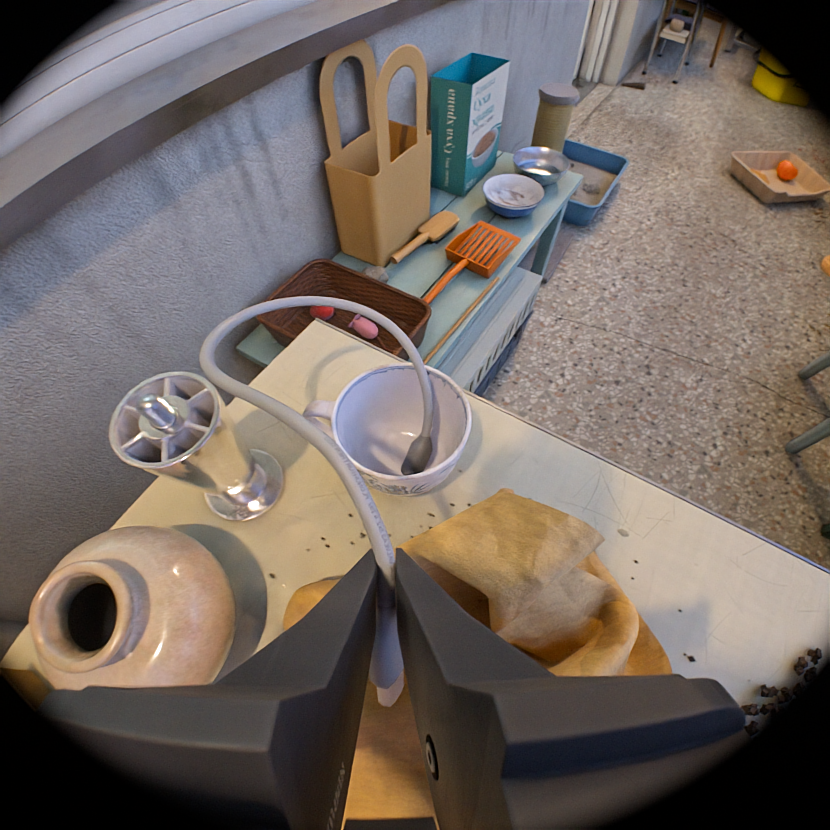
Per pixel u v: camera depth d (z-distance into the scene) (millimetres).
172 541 179
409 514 235
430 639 72
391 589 107
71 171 358
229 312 700
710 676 186
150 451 170
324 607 83
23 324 427
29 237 390
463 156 857
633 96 2173
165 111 403
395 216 770
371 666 111
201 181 533
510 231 877
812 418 1125
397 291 695
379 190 685
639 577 214
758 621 198
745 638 194
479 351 943
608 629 152
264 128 570
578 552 145
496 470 247
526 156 972
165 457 156
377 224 735
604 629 154
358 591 91
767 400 1160
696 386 1189
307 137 645
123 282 512
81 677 141
